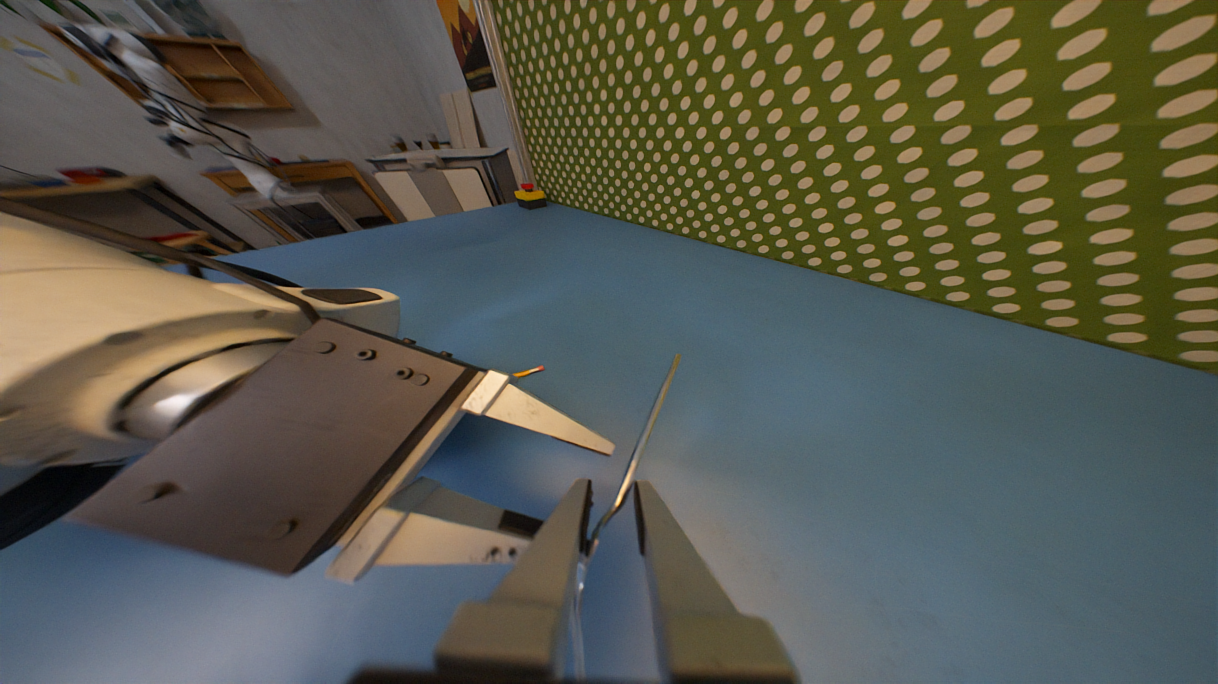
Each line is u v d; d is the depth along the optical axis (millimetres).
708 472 191
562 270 455
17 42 1148
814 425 218
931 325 316
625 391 249
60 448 77
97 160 1421
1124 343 273
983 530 161
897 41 251
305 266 492
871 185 325
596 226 642
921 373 258
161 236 1345
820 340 299
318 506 81
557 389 253
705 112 396
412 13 1443
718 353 287
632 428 219
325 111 1782
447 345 307
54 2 1100
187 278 105
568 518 96
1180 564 147
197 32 1309
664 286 404
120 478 74
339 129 1872
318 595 145
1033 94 224
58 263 85
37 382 67
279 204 1431
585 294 390
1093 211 239
